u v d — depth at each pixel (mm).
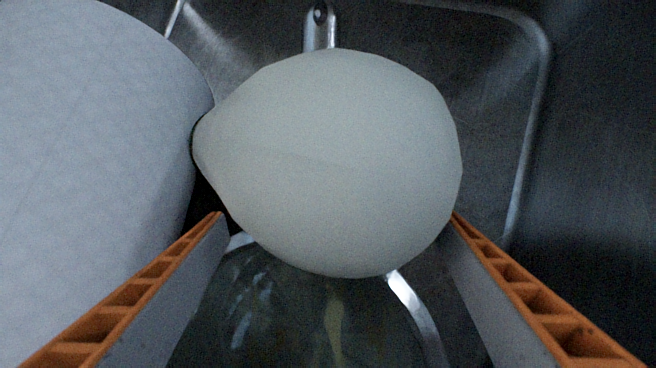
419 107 65
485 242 78
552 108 189
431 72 222
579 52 178
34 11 128
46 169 106
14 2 131
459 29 224
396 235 64
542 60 208
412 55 227
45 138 109
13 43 119
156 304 64
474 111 211
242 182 72
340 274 77
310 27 165
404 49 229
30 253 97
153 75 146
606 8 163
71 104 118
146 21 253
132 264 125
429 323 127
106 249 115
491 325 65
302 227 65
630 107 130
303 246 69
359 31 238
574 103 169
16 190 100
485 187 201
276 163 64
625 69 139
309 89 65
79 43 127
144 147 136
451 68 220
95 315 60
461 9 226
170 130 151
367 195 59
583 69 170
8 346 88
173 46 160
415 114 63
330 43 164
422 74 223
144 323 60
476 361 184
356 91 62
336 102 62
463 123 211
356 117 60
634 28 141
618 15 154
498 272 66
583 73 169
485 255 78
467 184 203
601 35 163
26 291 94
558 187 162
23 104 110
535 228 172
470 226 86
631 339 102
